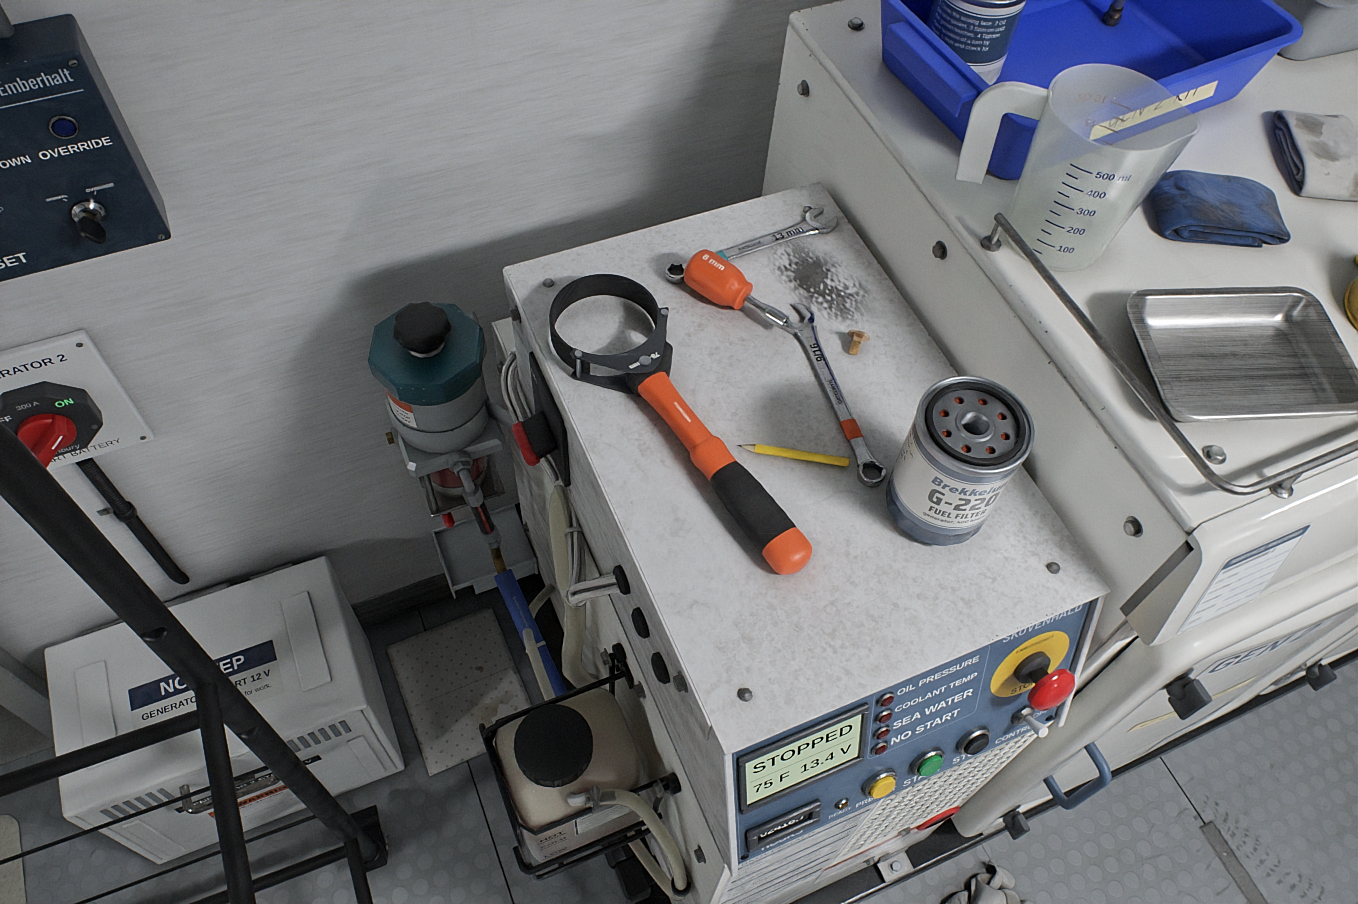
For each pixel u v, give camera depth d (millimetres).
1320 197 843
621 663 984
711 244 929
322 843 1578
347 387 1273
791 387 844
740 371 851
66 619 1416
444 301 1222
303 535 1487
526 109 1049
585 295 878
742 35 1085
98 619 1446
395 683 1723
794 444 814
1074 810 1662
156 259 1010
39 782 924
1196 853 1633
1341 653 1385
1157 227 820
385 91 966
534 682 1737
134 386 1130
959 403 709
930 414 693
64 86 784
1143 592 738
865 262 926
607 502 777
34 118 794
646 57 1058
